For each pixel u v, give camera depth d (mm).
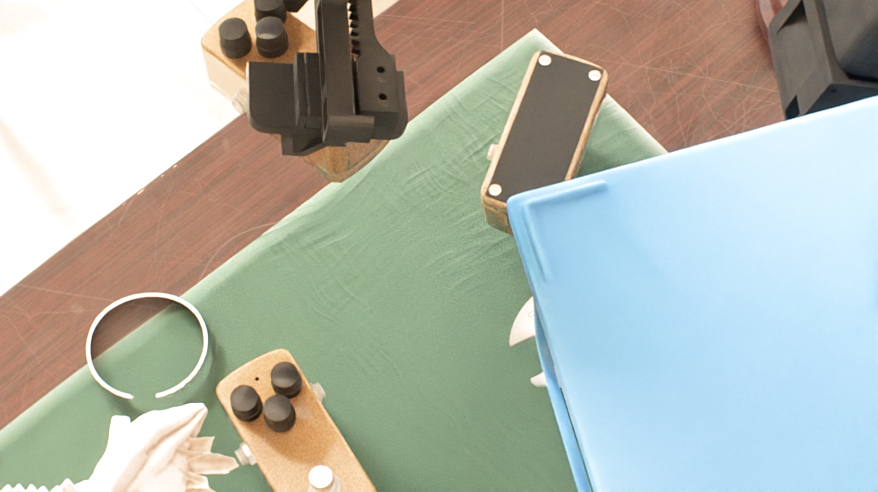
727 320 515
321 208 732
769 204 534
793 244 526
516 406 686
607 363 512
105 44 1662
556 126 695
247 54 613
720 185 540
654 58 776
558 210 540
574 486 669
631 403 505
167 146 1602
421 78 768
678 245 530
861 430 493
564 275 528
